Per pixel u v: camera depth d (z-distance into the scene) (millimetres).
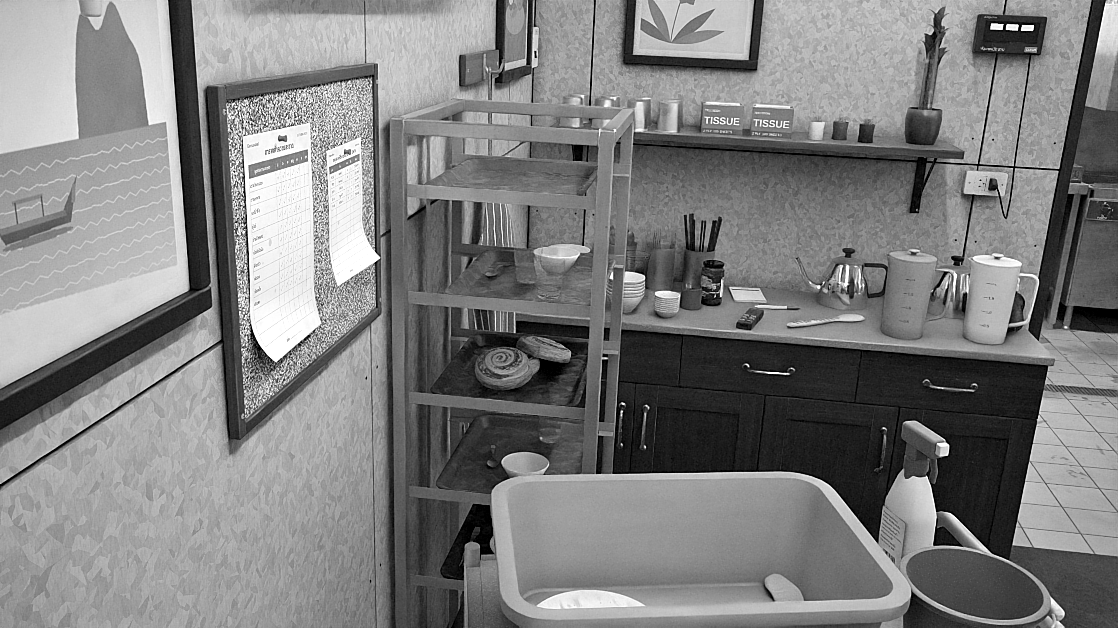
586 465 1892
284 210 1336
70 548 949
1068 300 5786
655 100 3146
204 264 1116
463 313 2498
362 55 1625
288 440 1453
